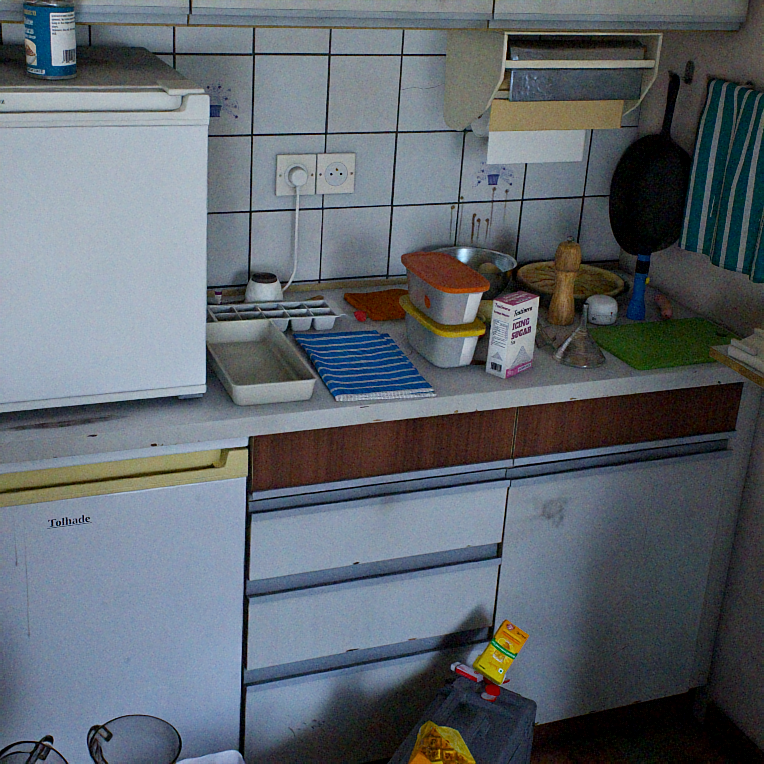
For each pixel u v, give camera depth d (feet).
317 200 8.700
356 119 8.585
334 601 7.648
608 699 8.862
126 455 6.742
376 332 8.138
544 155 8.594
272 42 8.172
